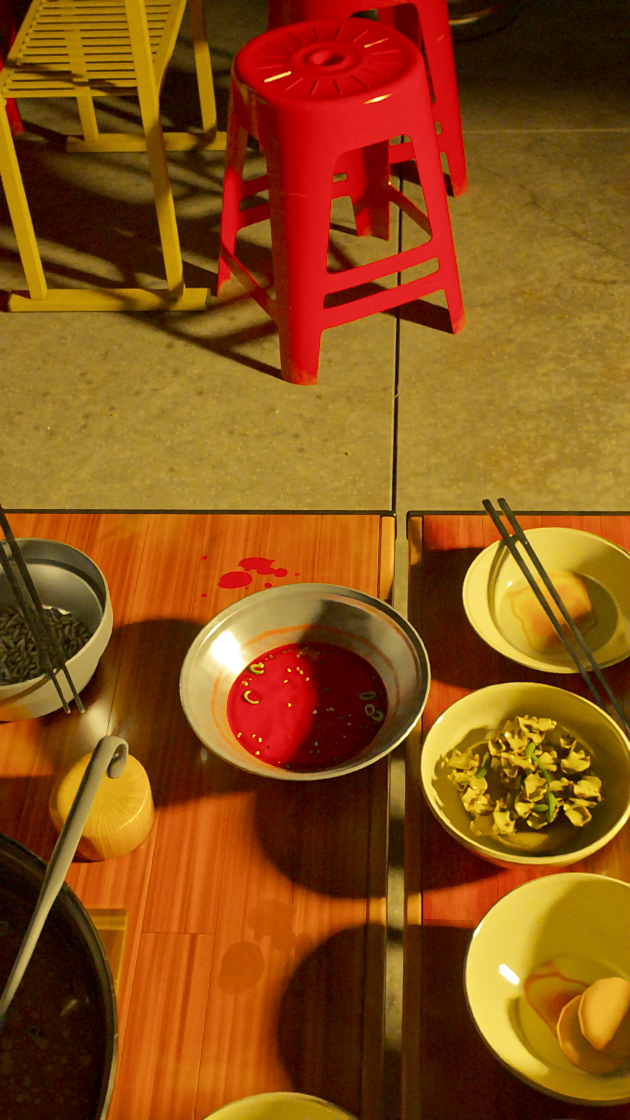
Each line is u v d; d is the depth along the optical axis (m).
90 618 0.892
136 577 0.944
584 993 0.690
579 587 0.913
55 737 0.852
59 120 2.901
